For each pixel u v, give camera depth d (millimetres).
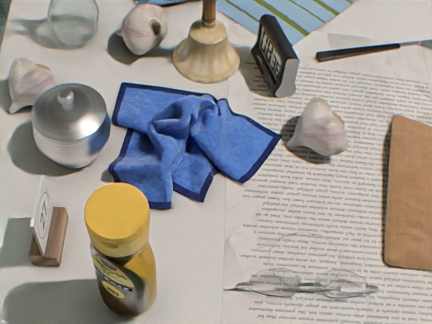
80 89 673
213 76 754
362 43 787
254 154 716
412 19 807
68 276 672
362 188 706
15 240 688
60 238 665
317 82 761
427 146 695
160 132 701
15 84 714
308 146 707
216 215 695
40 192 613
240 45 783
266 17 710
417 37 794
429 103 751
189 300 661
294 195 703
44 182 625
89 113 660
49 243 661
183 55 756
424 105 750
